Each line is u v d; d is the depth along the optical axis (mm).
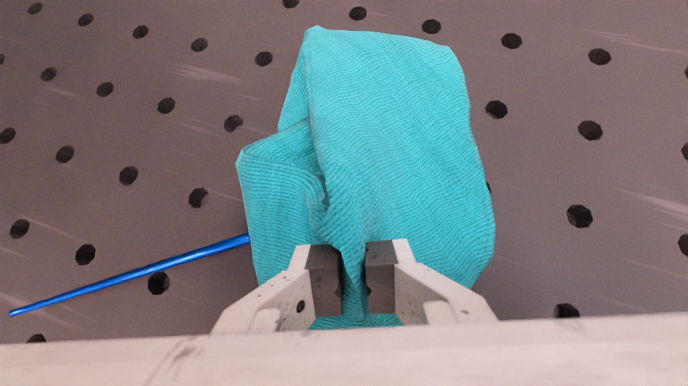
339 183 89
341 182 89
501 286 135
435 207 117
